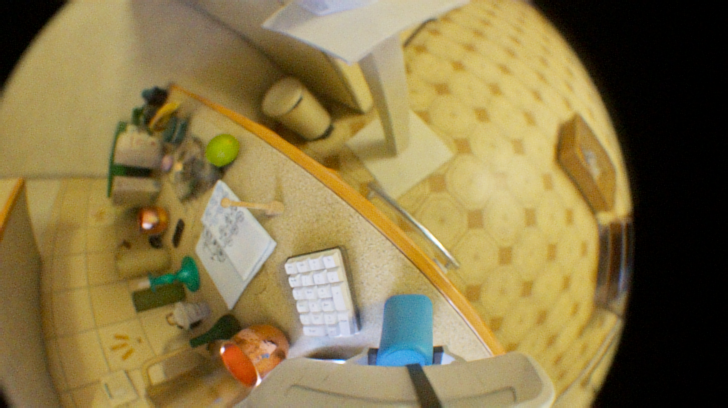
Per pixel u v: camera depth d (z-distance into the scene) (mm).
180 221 463
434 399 53
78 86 233
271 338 267
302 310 253
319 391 100
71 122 320
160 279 381
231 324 357
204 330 468
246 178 327
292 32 222
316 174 256
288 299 299
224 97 910
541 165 422
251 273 323
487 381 53
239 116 332
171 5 245
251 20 426
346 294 225
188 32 439
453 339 171
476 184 722
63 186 417
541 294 474
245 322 362
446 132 769
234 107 1013
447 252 337
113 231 550
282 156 283
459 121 708
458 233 811
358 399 85
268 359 239
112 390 213
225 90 875
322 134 1153
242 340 249
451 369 80
